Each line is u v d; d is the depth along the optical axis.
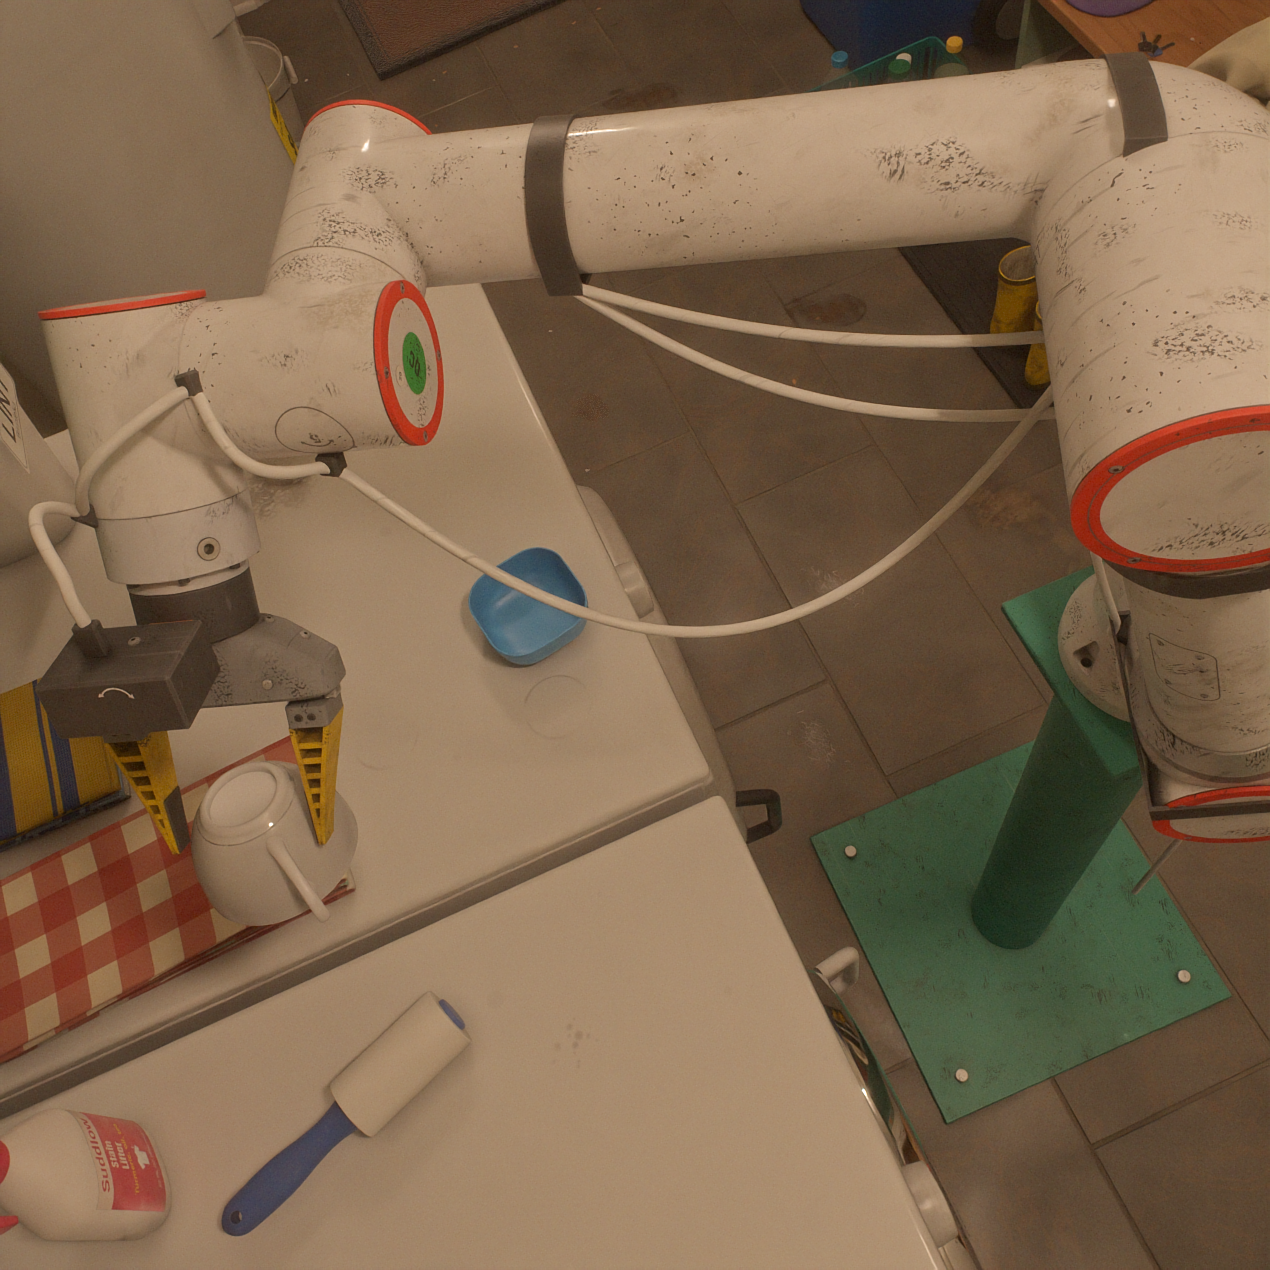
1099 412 0.462
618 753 1.054
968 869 1.907
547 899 1.001
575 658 1.106
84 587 1.234
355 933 1.019
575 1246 0.874
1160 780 0.804
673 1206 0.877
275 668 0.628
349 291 0.558
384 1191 0.912
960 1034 1.793
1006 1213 1.685
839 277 2.552
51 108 1.366
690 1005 0.943
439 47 3.111
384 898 1.024
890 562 0.648
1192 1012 1.758
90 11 1.335
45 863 1.046
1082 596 1.008
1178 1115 1.709
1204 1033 1.754
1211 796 0.767
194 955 0.993
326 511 1.233
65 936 1.013
